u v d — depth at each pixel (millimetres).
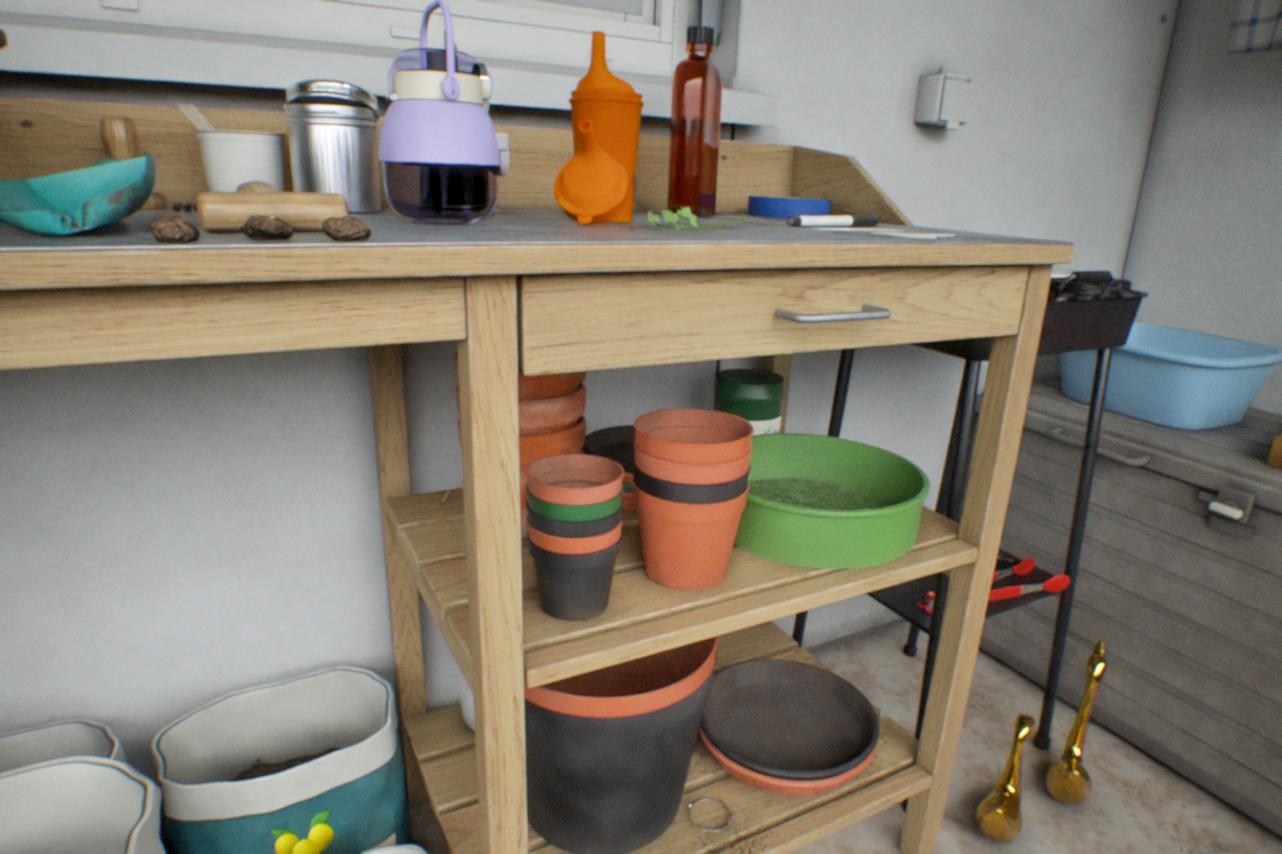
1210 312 1569
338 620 1079
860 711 1100
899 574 860
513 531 612
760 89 1148
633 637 715
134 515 917
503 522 605
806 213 1024
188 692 1009
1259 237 1475
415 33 993
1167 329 1508
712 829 931
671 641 726
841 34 1186
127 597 940
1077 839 1135
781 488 1061
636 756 822
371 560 1077
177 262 434
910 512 875
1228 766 1186
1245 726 1156
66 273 411
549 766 836
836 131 1235
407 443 987
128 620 948
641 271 603
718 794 985
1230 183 1507
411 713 1105
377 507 1058
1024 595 1209
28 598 889
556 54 1090
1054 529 1410
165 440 910
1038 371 1671
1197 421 1286
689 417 847
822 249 650
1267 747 1134
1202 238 1565
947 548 916
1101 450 1260
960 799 1206
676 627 734
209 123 807
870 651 1590
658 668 1024
